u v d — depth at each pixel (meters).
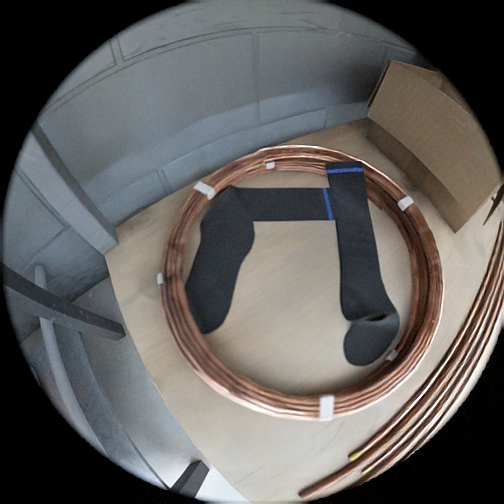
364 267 0.310
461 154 0.236
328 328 0.276
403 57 0.422
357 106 0.559
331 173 0.377
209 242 0.331
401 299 0.288
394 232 0.339
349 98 0.513
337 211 0.351
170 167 0.414
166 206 0.366
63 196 0.204
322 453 0.196
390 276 0.305
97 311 0.491
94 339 0.456
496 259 0.309
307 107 0.477
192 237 0.338
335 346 0.265
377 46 0.361
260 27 0.248
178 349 0.265
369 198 0.368
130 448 0.229
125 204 0.411
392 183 0.336
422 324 0.241
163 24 0.173
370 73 0.451
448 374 0.212
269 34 0.266
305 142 0.437
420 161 0.348
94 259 0.457
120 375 0.420
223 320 0.282
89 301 0.502
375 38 0.334
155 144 0.351
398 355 0.236
